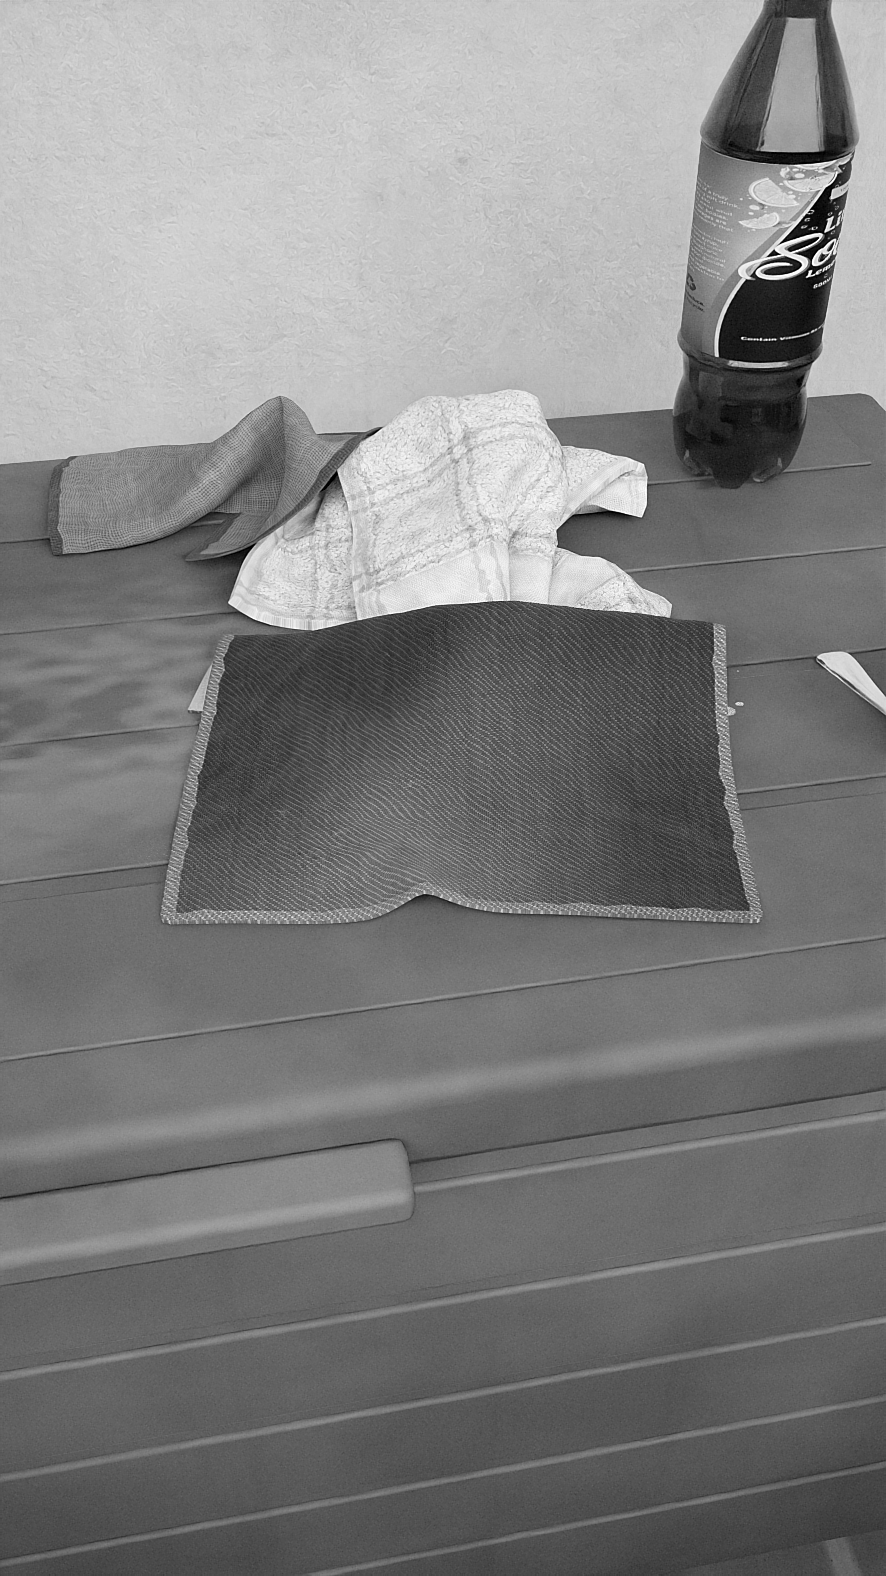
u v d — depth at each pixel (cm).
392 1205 38.4
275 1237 38.3
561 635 49.9
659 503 64.1
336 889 44.4
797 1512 66.2
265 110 67.0
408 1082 39.3
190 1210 37.9
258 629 56.2
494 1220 45.4
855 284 78.3
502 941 43.1
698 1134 44.8
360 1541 59.3
